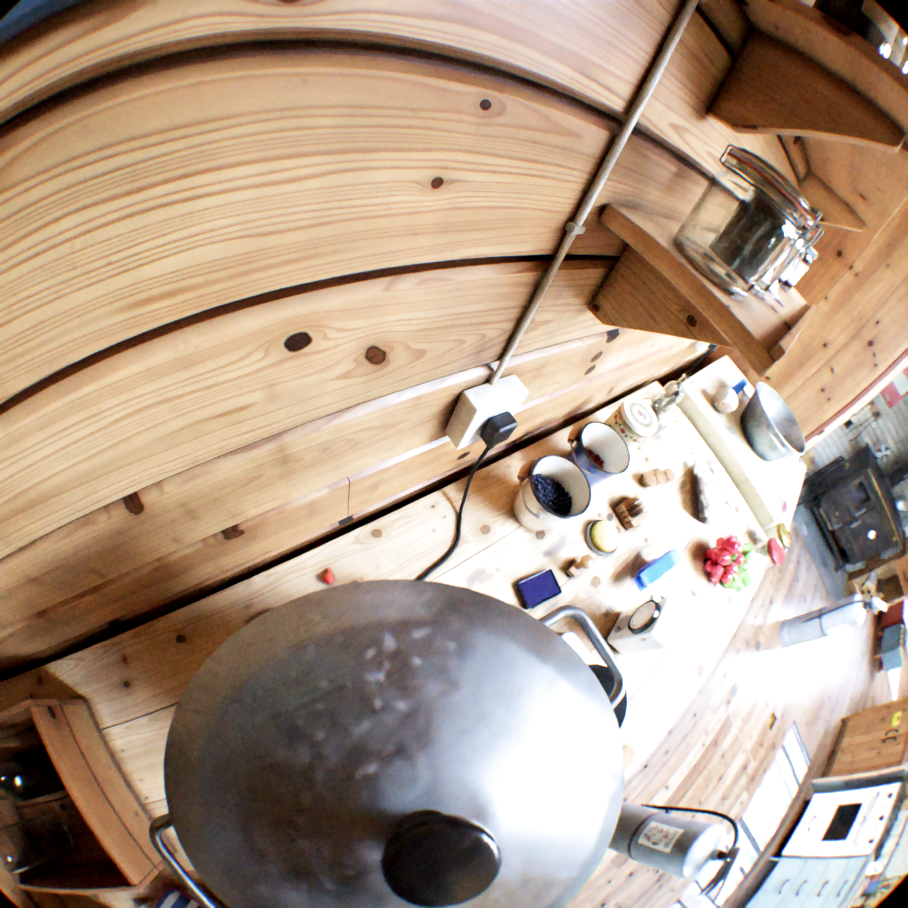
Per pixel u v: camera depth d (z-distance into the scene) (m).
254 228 0.145
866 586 1.904
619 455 0.689
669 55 0.120
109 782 0.219
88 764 0.208
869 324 0.659
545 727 0.143
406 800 0.108
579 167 0.211
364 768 0.113
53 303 0.097
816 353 0.892
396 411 0.380
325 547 0.545
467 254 0.243
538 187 0.214
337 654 0.143
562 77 0.136
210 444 0.253
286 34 0.072
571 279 0.341
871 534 1.702
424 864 0.071
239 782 0.099
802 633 1.436
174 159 0.092
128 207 0.095
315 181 0.142
